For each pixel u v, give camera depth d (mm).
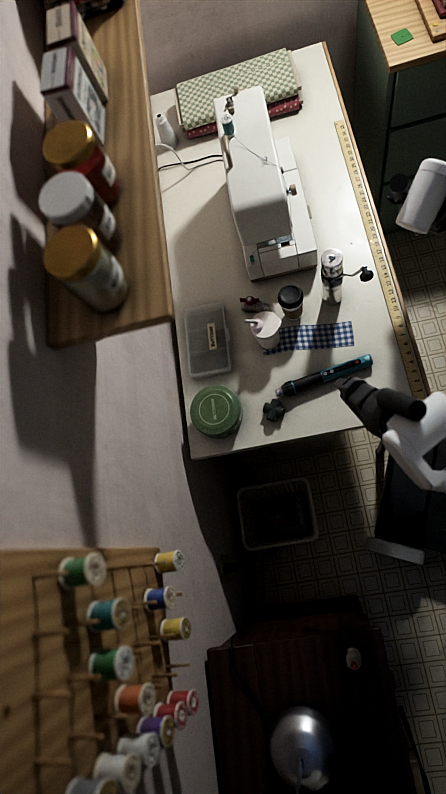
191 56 1618
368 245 1291
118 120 760
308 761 880
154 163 720
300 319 1268
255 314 1300
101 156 651
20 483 544
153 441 1027
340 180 1372
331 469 1860
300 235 1243
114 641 650
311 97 1486
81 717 541
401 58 1308
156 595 765
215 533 1404
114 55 809
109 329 645
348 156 1387
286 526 1757
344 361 1209
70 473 658
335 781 935
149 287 652
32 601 497
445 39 1296
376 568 1724
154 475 990
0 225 609
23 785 433
